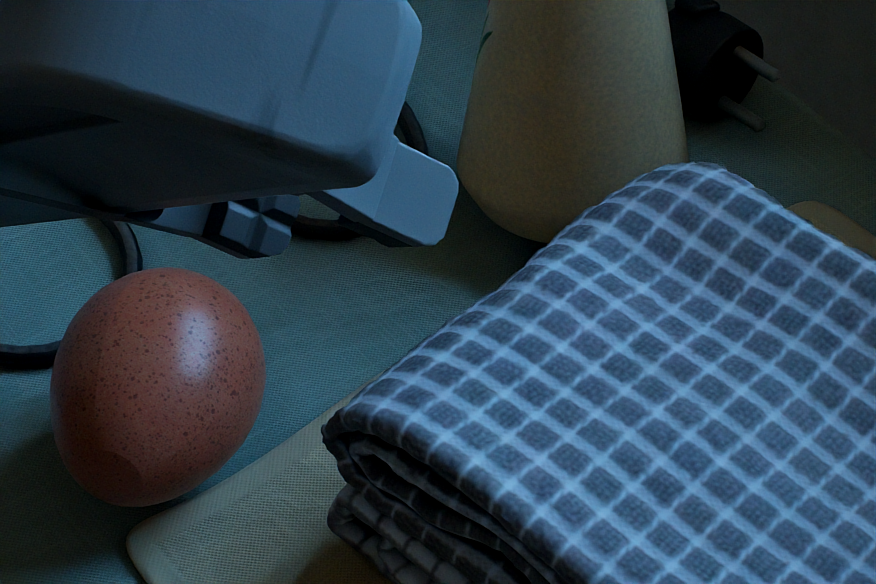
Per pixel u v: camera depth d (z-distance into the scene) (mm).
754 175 823
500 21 752
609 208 708
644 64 750
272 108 434
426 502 655
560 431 643
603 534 622
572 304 675
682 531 627
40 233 785
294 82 436
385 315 768
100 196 524
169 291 687
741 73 836
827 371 666
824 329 674
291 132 436
